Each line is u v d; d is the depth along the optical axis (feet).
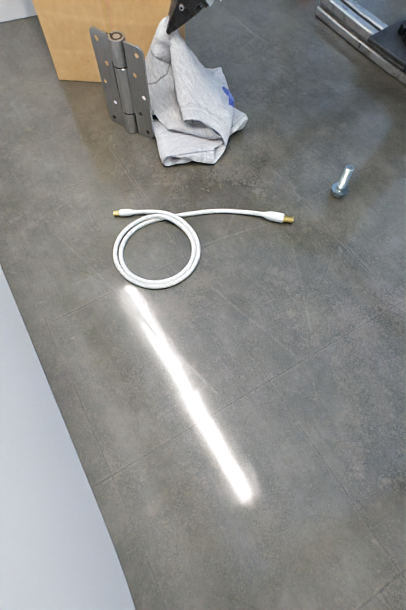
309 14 2.527
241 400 1.404
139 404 1.401
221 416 1.379
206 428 1.360
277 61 2.329
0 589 0.585
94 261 1.689
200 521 1.231
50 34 2.083
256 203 1.829
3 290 1.495
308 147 1.995
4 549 0.625
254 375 1.446
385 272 1.646
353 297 1.592
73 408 1.398
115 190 1.876
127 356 1.486
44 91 2.224
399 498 1.258
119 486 1.280
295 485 1.276
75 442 1.345
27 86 2.244
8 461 0.776
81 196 1.861
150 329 1.536
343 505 1.248
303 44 2.398
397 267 1.656
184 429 1.360
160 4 1.918
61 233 1.760
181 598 1.147
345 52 2.350
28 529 0.723
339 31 2.411
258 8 2.574
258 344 1.502
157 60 1.788
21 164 1.962
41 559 0.722
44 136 2.055
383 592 1.160
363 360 1.469
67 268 1.673
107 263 1.683
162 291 1.616
